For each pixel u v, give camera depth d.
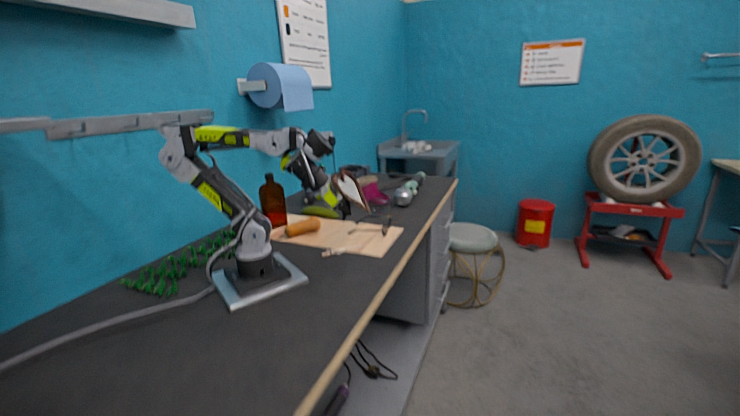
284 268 0.935
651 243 2.554
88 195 0.901
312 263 1.016
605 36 2.598
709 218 2.715
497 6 2.801
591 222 3.055
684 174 2.365
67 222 0.864
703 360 1.753
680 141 2.317
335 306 0.808
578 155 2.924
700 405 1.512
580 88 2.765
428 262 1.586
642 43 2.529
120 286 0.930
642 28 2.502
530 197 3.186
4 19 0.724
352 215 1.399
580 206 3.047
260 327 0.745
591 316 2.116
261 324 0.754
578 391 1.604
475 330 2.032
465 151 3.279
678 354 1.798
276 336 0.715
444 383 1.675
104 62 0.906
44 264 0.829
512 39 2.836
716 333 1.935
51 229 0.835
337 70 2.054
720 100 2.465
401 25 3.025
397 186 1.788
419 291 1.656
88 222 0.908
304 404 0.561
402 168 3.248
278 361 0.648
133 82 0.978
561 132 2.917
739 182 2.572
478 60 2.983
